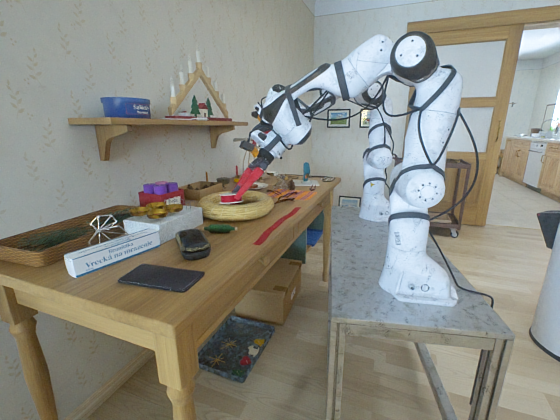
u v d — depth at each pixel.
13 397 0.882
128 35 1.131
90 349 1.106
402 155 3.328
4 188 0.814
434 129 0.726
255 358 1.349
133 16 1.144
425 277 0.817
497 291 1.955
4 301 0.768
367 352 1.425
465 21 2.805
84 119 0.923
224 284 0.633
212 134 1.674
